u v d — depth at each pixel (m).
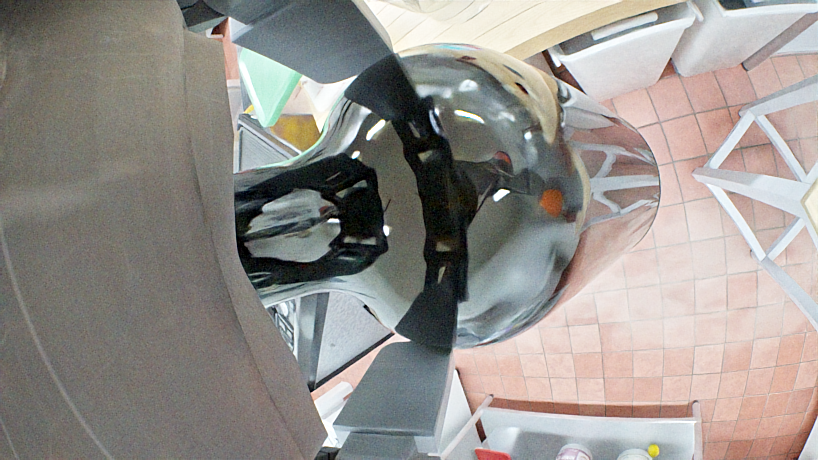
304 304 0.856
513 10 0.247
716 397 0.788
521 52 0.295
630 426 1.033
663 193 0.769
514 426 1.552
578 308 1.210
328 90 0.413
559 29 0.235
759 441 0.584
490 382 1.767
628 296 1.020
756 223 0.507
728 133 0.474
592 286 1.127
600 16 0.195
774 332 0.520
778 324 0.500
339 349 1.330
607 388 1.224
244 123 0.757
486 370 1.750
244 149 0.840
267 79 0.348
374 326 1.475
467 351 1.796
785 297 0.458
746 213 0.531
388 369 0.076
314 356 1.163
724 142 0.452
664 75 0.557
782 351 0.490
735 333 0.679
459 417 1.812
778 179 0.165
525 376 1.566
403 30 0.357
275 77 0.335
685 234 0.758
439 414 0.057
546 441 1.425
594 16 0.197
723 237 0.639
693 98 0.519
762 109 0.256
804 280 0.365
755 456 0.595
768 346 0.550
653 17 0.204
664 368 0.975
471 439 1.883
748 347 0.634
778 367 0.510
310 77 0.059
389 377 0.072
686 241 0.764
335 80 0.064
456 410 1.797
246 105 1.241
